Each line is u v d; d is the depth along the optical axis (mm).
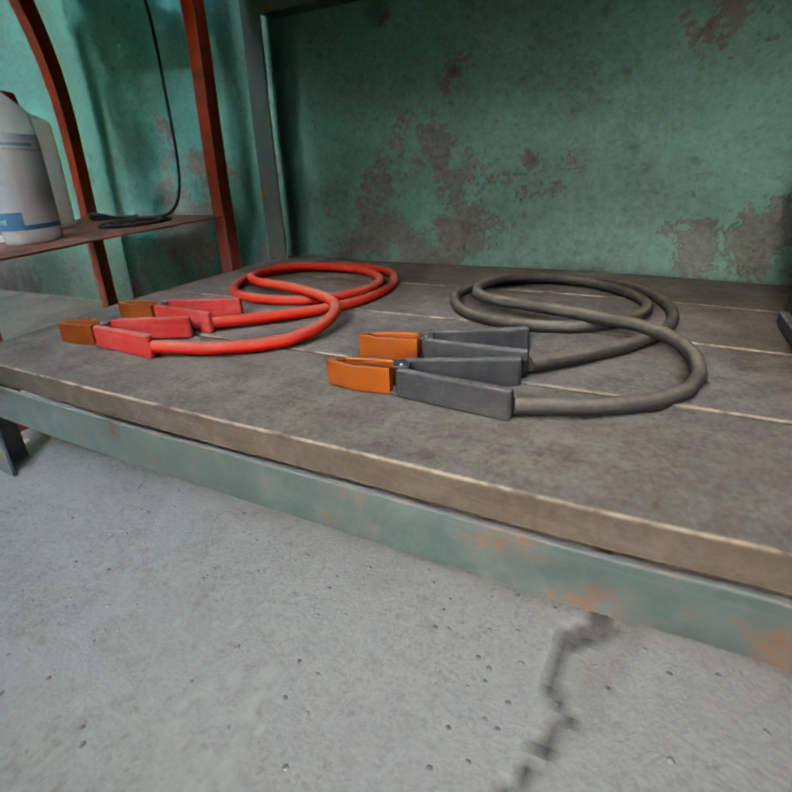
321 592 372
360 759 263
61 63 1003
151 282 1128
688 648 312
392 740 272
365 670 313
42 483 516
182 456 363
